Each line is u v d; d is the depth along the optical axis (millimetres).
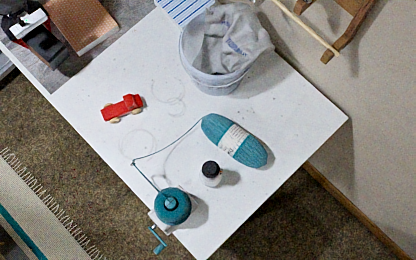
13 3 1078
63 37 1459
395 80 1087
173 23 1402
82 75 1424
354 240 2016
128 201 2074
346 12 1043
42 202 2074
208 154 1352
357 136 1463
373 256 1997
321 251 2005
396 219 1721
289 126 1372
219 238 1286
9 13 1104
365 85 1206
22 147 2148
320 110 1385
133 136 1369
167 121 1381
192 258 2003
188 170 1339
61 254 2009
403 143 1273
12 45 1453
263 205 2062
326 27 1149
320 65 1313
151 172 1339
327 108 1386
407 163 1338
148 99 1400
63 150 2142
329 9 1084
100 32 1429
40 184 2097
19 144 2152
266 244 2016
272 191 1320
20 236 2032
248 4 1382
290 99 1396
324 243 2014
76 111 1392
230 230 1291
